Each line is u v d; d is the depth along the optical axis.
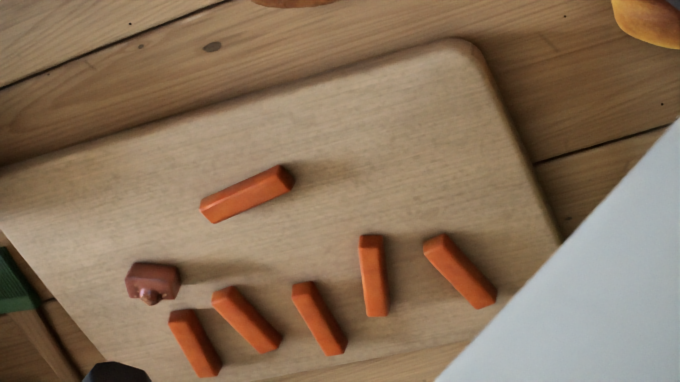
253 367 0.721
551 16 0.555
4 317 0.753
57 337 0.759
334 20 0.572
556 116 0.593
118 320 0.709
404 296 0.664
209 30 0.585
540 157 0.612
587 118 0.592
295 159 0.608
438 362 0.727
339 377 0.748
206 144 0.609
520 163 0.591
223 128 0.600
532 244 0.626
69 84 0.619
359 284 0.662
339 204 0.624
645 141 0.596
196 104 0.617
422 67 0.560
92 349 0.762
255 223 0.641
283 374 0.722
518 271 0.640
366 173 0.608
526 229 0.619
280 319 0.689
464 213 0.617
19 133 0.646
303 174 0.614
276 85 0.603
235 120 0.596
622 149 0.601
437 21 0.565
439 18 0.564
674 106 0.579
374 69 0.567
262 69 0.597
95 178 0.634
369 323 0.682
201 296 0.685
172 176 0.626
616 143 0.600
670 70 0.566
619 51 0.563
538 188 0.604
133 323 0.709
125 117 0.629
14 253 0.711
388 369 0.737
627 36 0.556
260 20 0.578
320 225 0.636
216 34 0.586
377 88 0.572
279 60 0.592
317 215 0.631
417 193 0.612
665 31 0.513
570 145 0.604
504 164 0.593
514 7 0.554
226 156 0.612
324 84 0.576
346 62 0.588
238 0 0.572
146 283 0.657
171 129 0.606
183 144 0.610
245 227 0.644
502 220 0.617
